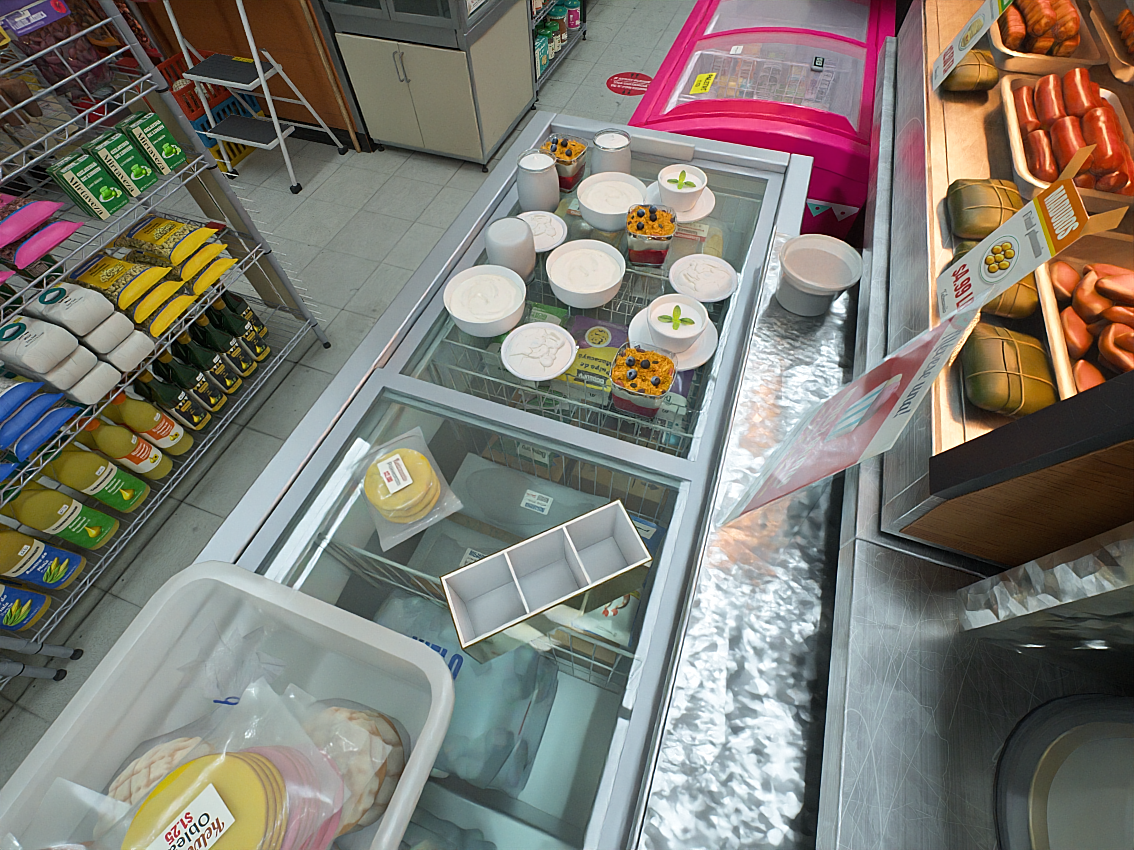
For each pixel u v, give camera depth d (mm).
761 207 1065
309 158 2694
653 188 1090
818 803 473
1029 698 449
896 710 446
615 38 3424
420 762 414
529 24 2575
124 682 466
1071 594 371
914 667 464
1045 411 378
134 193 1201
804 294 764
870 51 1433
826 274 779
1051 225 453
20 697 1329
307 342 1985
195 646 527
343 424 769
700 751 496
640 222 904
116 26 1070
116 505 1377
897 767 424
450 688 443
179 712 526
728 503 636
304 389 1861
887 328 688
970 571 510
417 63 2229
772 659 539
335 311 2075
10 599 1197
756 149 1145
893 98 1021
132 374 1392
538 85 2927
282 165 2663
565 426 760
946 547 509
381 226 2370
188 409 1489
